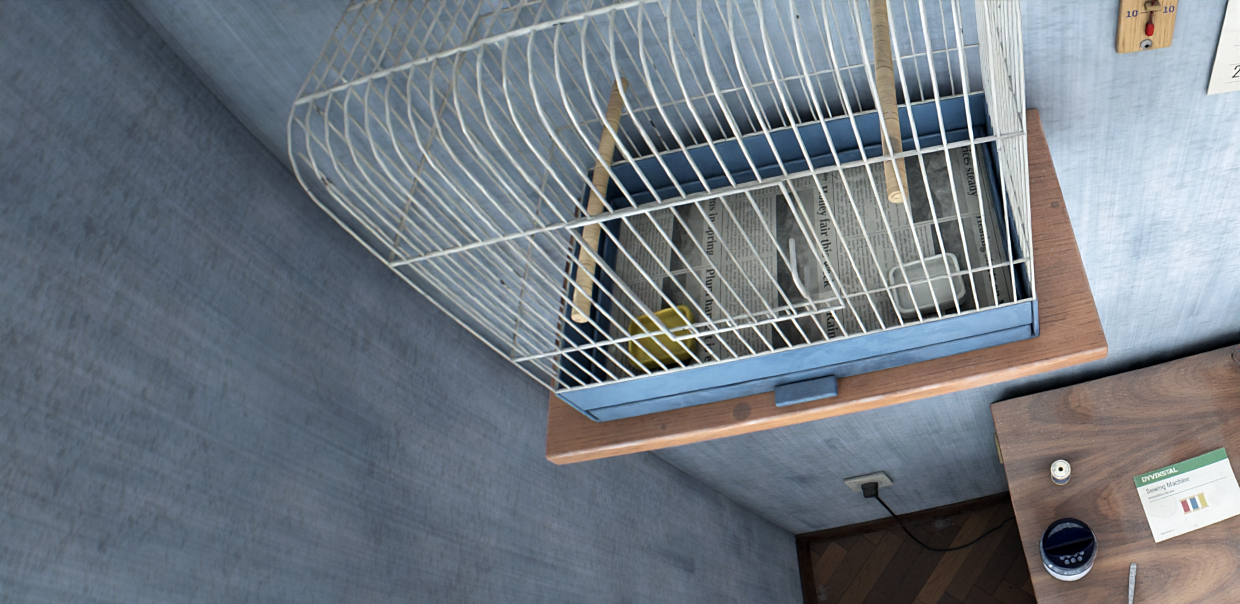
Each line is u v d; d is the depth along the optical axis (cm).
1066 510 100.6
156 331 22.8
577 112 42.9
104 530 16.2
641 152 51.3
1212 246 93.1
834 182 54.6
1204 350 124.3
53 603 12.1
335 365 39.5
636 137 49.9
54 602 12.2
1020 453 104.9
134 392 20.4
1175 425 109.7
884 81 36.7
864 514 154.0
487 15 34.4
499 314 60.3
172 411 22.9
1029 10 53.2
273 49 30.0
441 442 51.1
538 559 61.3
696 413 43.6
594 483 78.0
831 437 110.1
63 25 16.7
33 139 15.1
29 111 14.8
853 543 162.3
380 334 45.9
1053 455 105.2
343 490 37.0
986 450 136.6
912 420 113.1
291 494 31.6
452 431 53.2
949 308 49.4
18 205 14.1
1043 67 58.5
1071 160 69.8
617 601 74.4
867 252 51.3
